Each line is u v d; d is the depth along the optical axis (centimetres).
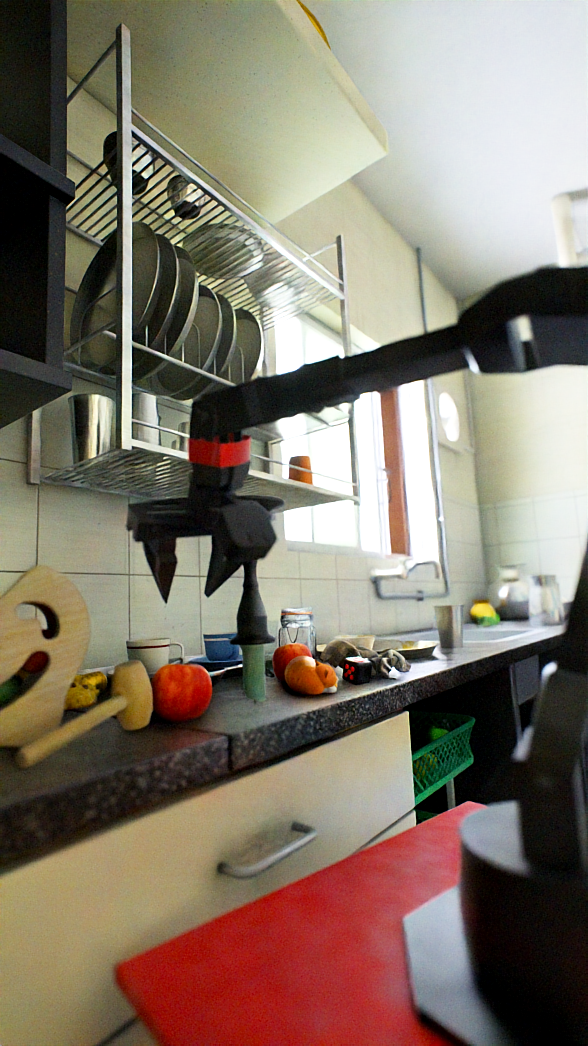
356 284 214.3
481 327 36.6
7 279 90.0
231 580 137.3
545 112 196.1
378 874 47.2
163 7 104.3
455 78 181.7
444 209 241.9
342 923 40.2
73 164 115.2
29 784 37.9
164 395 111.9
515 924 30.3
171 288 98.4
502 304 35.0
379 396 263.4
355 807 67.3
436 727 124.1
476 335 37.1
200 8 104.6
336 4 158.2
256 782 54.1
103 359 101.2
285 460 175.6
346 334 139.2
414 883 45.4
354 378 43.4
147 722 54.9
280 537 155.2
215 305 109.8
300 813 58.9
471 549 280.0
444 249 269.7
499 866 31.4
